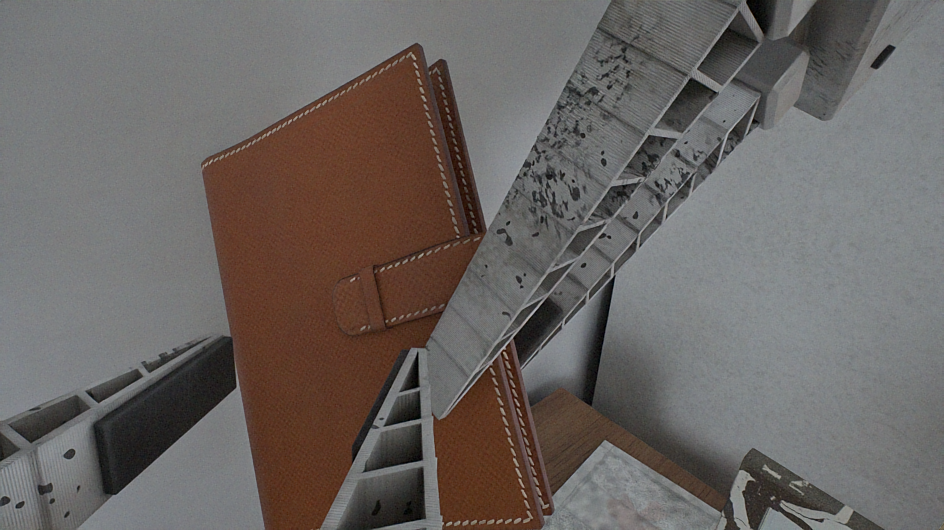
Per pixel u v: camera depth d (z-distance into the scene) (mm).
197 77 217
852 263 353
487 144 352
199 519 301
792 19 75
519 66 346
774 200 381
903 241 327
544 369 533
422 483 59
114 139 205
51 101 187
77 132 196
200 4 208
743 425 455
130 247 223
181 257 239
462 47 307
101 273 219
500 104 347
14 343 207
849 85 119
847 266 356
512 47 335
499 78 337
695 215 434
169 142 219
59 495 61
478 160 352
